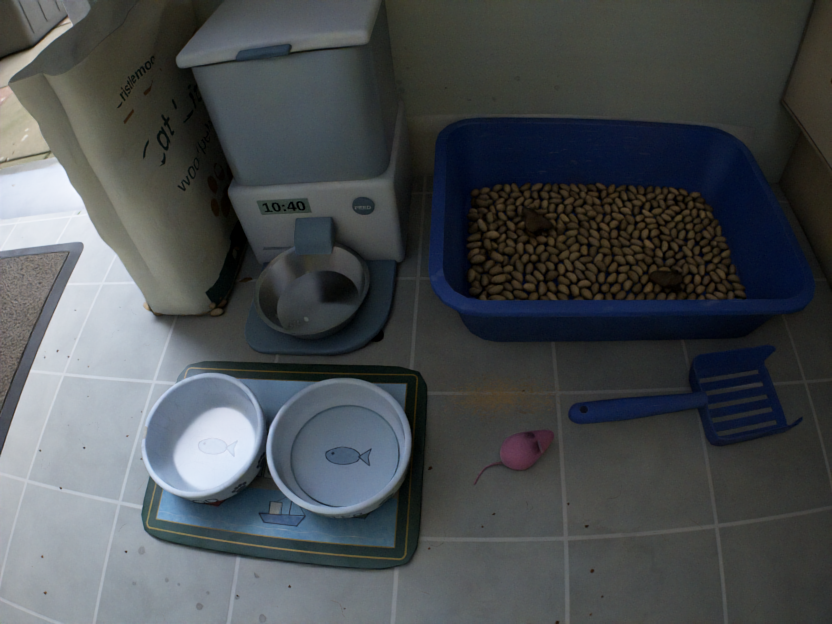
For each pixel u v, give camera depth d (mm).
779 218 522
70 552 453
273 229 609
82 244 741
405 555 443
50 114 387
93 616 411
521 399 532
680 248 629
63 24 1564
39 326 644
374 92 478
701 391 483
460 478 488
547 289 600
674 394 481
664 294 576
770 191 549
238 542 457
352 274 619
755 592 380
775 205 534
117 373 590
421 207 713
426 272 644
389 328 599
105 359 604
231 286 645
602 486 468
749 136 637
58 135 405
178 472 496
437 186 587
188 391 528
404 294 626
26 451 529
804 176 618
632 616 389
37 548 454
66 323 647
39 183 857
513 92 637
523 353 565
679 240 623
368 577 437
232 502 482
